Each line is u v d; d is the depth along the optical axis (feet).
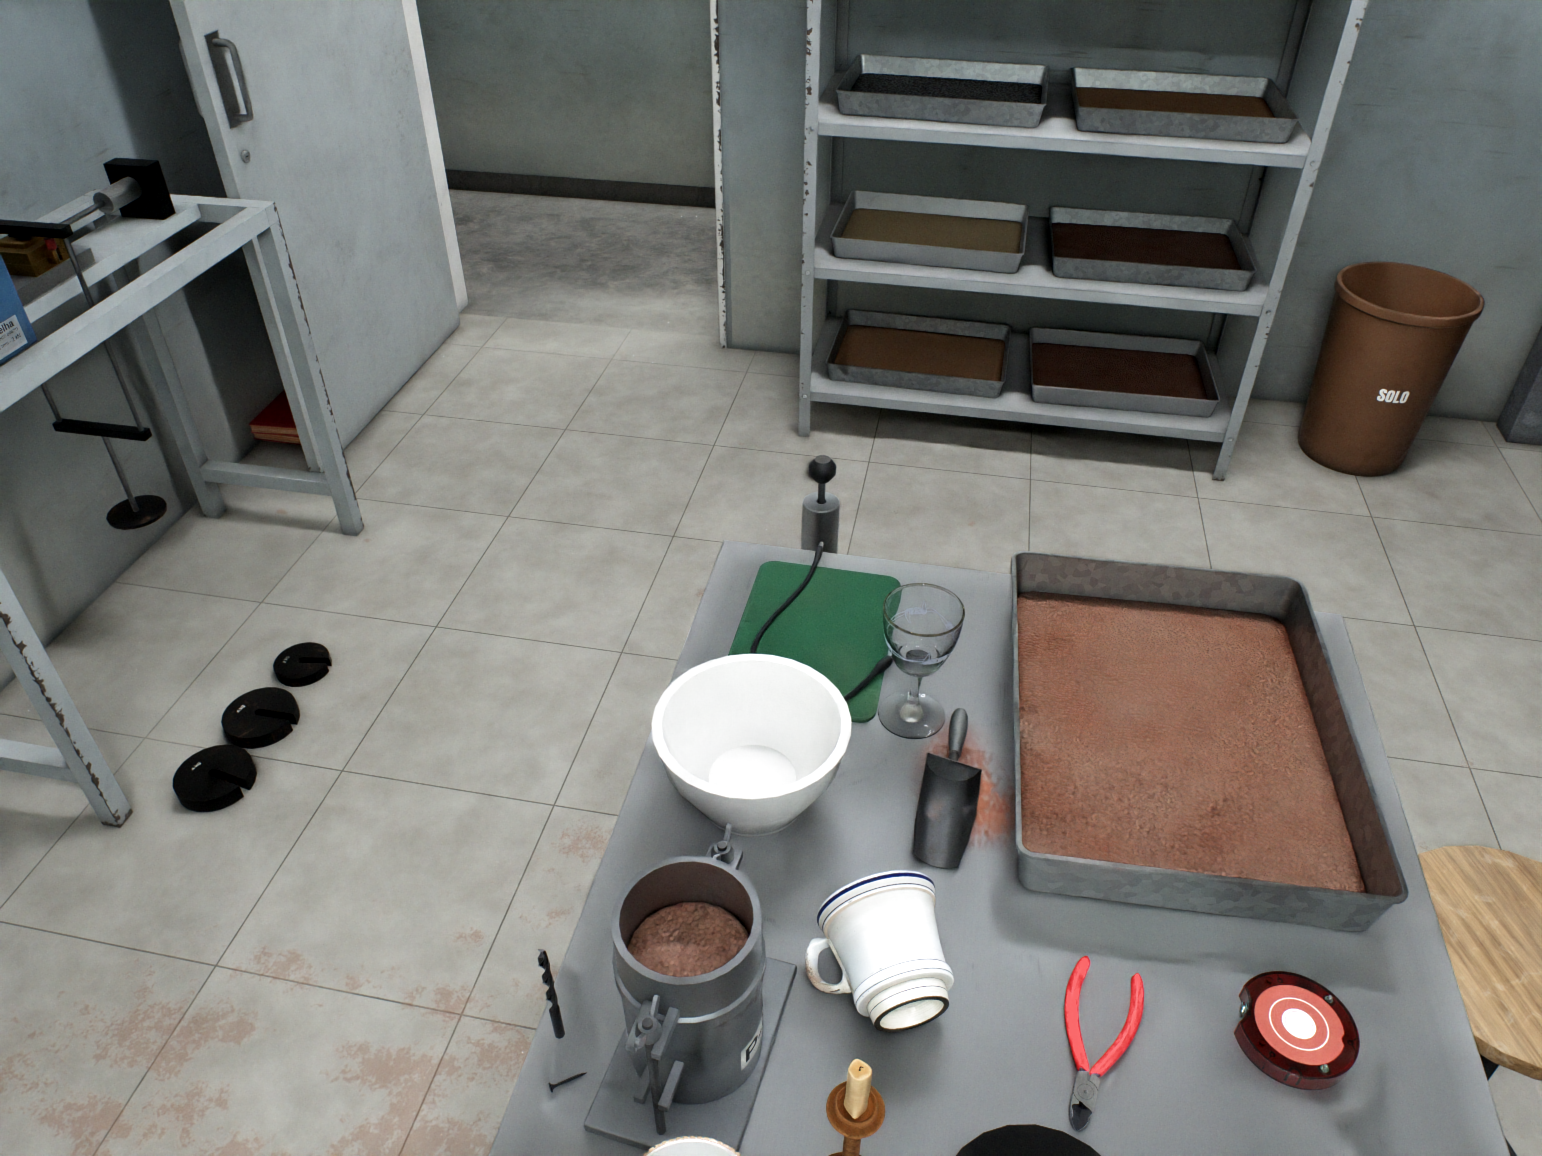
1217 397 9.879
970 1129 2.904
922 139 8.728
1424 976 3.252
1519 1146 5.405
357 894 6.553
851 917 3.091
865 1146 2.869
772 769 3.777
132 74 8.360
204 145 9.244
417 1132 5.461
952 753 3.805
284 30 8.715
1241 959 3.298
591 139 15.106
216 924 6.384
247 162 8.486
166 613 8.552
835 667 4.272
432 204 11.449
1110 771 3.797
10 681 7.942
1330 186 9.867
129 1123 5.477
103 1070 5.690
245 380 10.183
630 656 8.191
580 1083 2.998
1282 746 3.894
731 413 10.960
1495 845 6.851
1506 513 9.673
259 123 8.565
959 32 9.687
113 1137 5.422
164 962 6.187
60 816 6.991
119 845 6.818
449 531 9.404
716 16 9.972
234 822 6.966
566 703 7.807
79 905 6.475
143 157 8.584
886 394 10.274
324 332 9.809
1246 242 10.057
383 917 6.430
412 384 11.406
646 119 14.794
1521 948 4.062
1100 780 3.766
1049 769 3.808
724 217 11.147
